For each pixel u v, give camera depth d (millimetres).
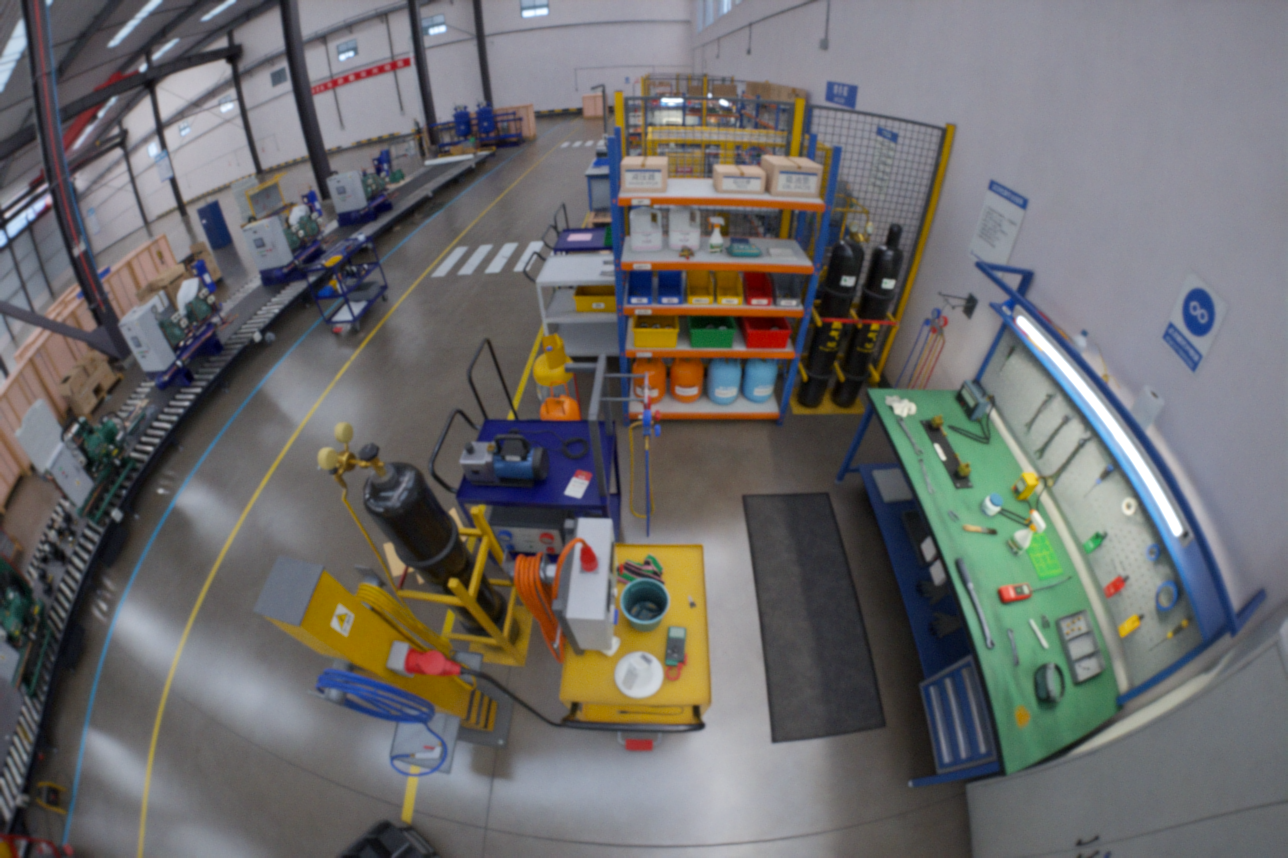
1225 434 608
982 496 1713
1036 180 1556
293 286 5048
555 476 1917
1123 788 419
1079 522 1349
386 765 1500
